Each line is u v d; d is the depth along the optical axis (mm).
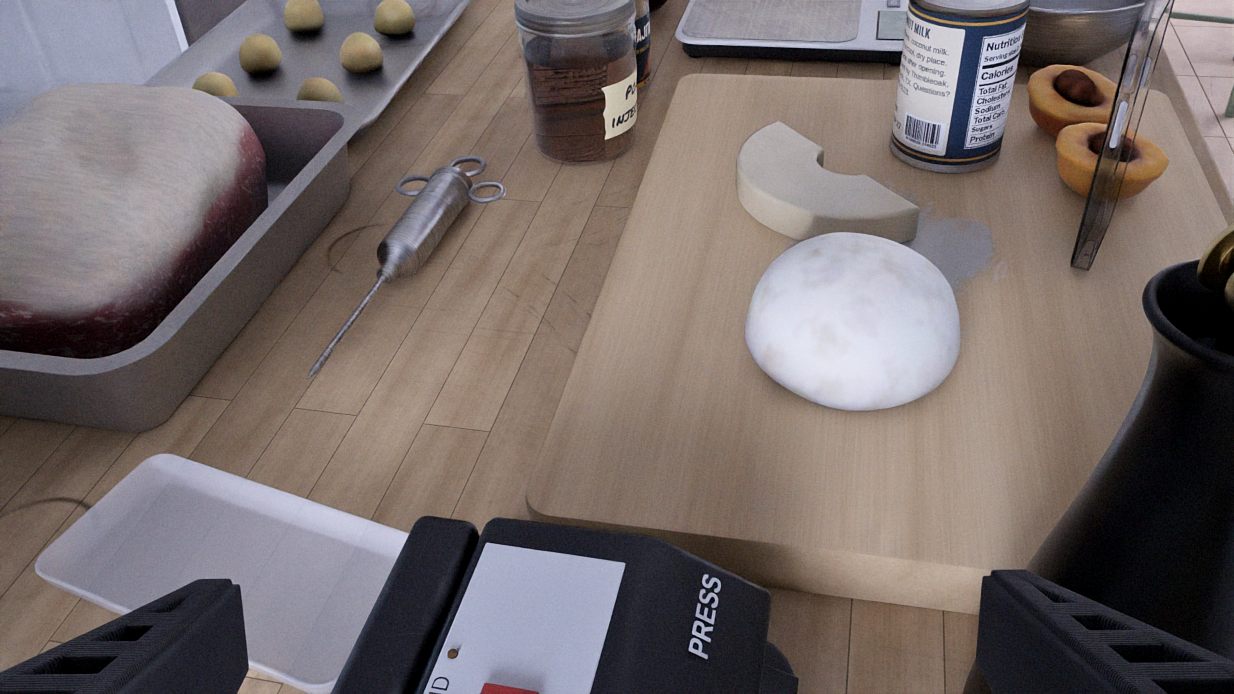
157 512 546
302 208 710
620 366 568
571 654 365
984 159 707
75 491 562
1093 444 500
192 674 106
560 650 366
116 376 557
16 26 2586
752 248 651
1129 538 315
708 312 602
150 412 584
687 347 577
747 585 407
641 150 830
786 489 489
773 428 522
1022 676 108
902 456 502
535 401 598
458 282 698
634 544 403
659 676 364
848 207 636
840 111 792
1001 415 520
